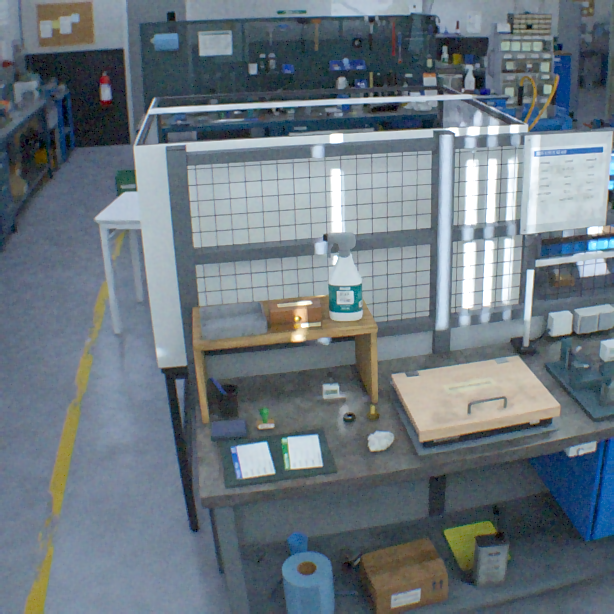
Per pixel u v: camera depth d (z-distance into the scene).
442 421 1.970
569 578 2.301
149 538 2.676
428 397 2.089
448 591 2.259
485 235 2.467
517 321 2.611
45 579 2.378
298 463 1.893
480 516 2.635
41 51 8.821
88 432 3.349
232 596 1.885
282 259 2.535
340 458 1.928
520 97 4.788
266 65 6.911
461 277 2.748
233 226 2.456
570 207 2.528
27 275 5.182
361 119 6.568
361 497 2.624
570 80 10.347
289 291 2.572
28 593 2.295
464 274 2.748
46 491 2.883
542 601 2.418
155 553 2.596
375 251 2.624
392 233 2.398
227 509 1.805
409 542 2.316
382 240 2.365
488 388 2.137
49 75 8.928
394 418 2.123
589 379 2.248
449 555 2.430
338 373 2.371
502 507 2.684
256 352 2.355
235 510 2.384
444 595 2.210
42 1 8.668
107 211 4.298
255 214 2.467
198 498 2.946
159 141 3.267
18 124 6.294
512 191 2.715
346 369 2.397
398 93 7.221
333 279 2.120
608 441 2.096
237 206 2.443
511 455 1.980
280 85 6.998
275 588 2.244
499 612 2.373
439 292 2.464
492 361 2.294
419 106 6.818
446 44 10.372
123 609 2.293
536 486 2.856
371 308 2.678
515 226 2.491
